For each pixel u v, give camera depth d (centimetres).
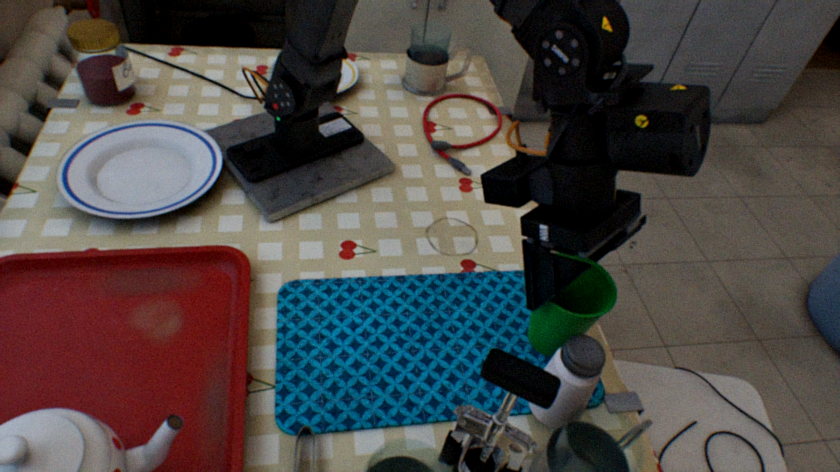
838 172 232.0
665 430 91.6
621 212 52.7
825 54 310.2
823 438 146.6
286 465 53.2
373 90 98.3
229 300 64.7
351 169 80.9
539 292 56.8
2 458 39.0
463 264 73.1
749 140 240.6
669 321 167.1
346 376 59.8
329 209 77.0
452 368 62.0
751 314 172.9
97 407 54.5
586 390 53.6
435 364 62.1
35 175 74.7
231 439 53.0
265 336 62.3
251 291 66.2
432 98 98.9
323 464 53.6
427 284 69.7
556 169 51.0
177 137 80.9
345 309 65.6
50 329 59.6
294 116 75.2
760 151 235.8
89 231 69.4
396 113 94.4
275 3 228.0
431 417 57.8
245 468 52.5
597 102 44.3
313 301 65.9
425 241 75.1
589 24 42.6
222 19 204.2
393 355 62.2
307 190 76.8
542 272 55.4
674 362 157.2
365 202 78.8
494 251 75.4
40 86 101.0
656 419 92.8
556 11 43.8
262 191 75.6
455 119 95.3
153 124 81.6
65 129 81.6
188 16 221.8
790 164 231.8
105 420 53.8
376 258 72.0
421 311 66.8
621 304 169.3
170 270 66.6
